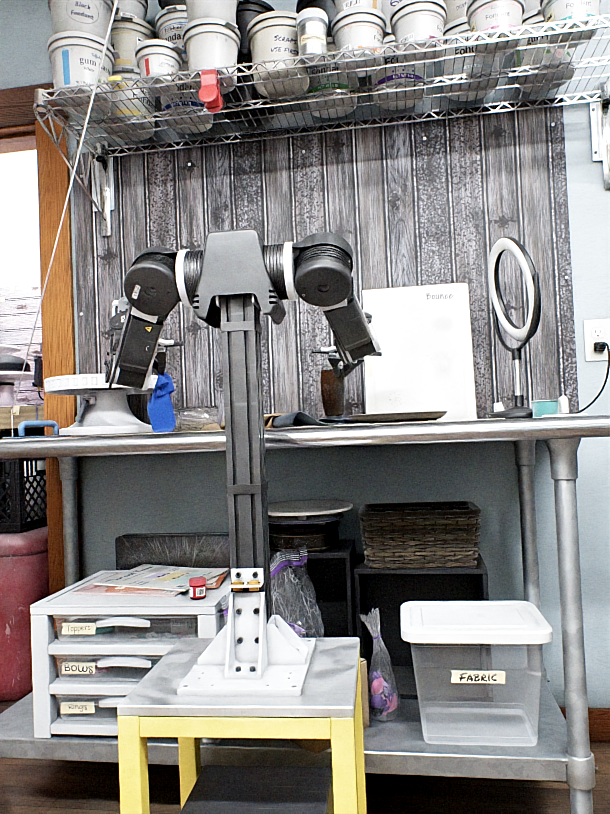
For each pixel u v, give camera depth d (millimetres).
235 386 1128
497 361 1818
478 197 1837
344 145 1901
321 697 989
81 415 1733
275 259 1107
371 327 1290
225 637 1120
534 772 1266
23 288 3044
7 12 2089
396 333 1836
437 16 1539
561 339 1794
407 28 1541
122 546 1818
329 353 1602
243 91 1779
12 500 2248
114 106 1835
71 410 2006
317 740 1313
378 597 1759
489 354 1822
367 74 1656
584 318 1789
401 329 1836
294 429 1293
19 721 1528
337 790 950
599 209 1789
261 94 1732
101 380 1642
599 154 1781
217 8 1618
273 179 1934
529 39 1528
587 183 1796
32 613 1443
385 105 1820
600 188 1790
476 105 1829
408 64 1618
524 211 1817
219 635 1121
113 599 1479
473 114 1831
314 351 1596
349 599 1587
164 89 1687
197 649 1233
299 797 1111
